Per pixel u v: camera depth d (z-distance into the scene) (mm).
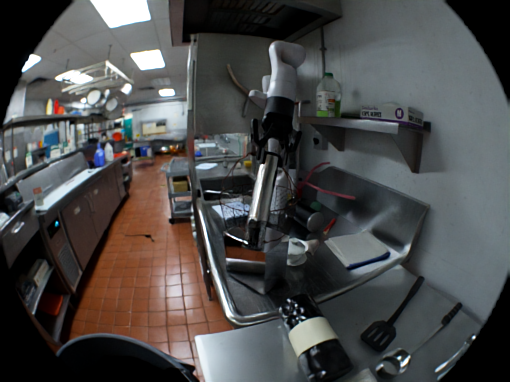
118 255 1980
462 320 243
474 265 381
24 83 1066
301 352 285
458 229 487
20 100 1111
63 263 1050
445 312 311
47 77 1657
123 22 1386
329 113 859
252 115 1238
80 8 639
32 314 373
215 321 1351
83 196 1628
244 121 1233
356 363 275
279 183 1110
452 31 289
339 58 996
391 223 796
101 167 2328
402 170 759
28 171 853
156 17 1547
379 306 423
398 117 570
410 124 544
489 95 259
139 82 4765
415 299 407
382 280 518
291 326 347
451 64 385
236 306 548
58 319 701
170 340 1106
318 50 1153
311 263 747
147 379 443
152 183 4708
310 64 1274
